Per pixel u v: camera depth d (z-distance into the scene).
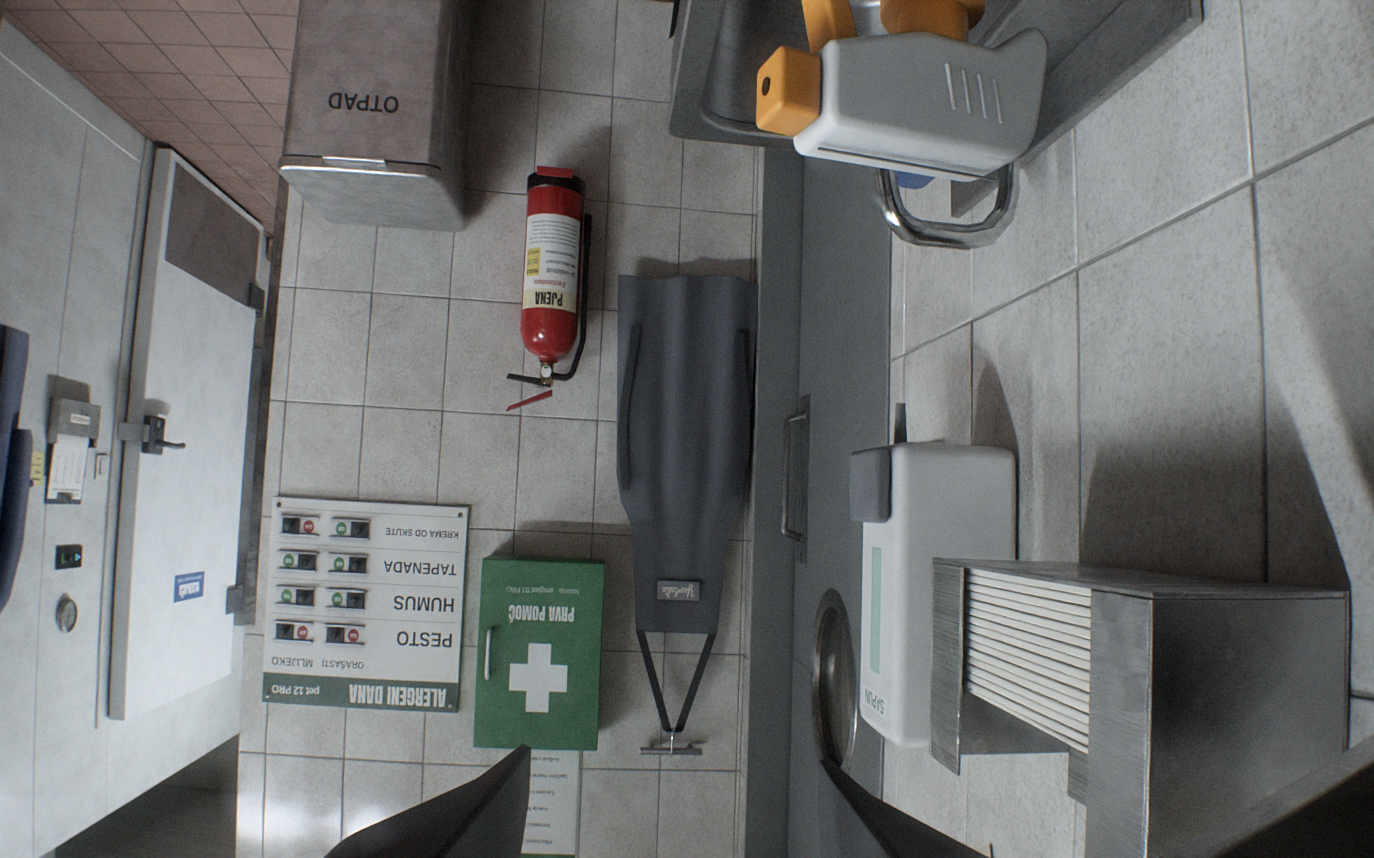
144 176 3.262
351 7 1.798
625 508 2.081
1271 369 0.461
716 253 2.240
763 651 2.045
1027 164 0.771
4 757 2.472
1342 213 0.410
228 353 4.002
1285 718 0.382
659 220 2.229
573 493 2.137
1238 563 0.480
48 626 2.739
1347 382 0.405
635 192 2.228
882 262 1.497
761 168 2.217
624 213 2.219
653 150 2.244
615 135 2.235
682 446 2.102
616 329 2.188
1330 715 0.385
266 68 2.706
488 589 1.958
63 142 2.713
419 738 2.038
